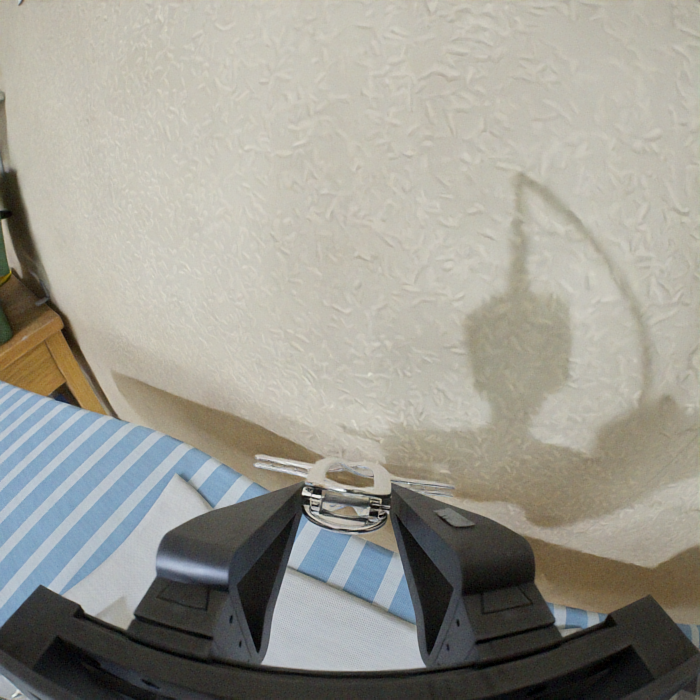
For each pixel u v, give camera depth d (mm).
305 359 228
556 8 58
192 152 167
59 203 288
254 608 76
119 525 163
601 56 62
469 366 170
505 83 87
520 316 141
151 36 122
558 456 174
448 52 89
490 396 175
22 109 223
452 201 126
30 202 343
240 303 227
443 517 83
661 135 67
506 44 77
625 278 106
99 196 238
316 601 147
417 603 81
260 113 136
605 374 133
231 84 131
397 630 135
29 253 476
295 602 145
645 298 104
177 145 168
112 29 123
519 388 163
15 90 208
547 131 91
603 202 95
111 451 206
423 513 89
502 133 100
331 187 147
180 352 316
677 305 96
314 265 179
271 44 110
